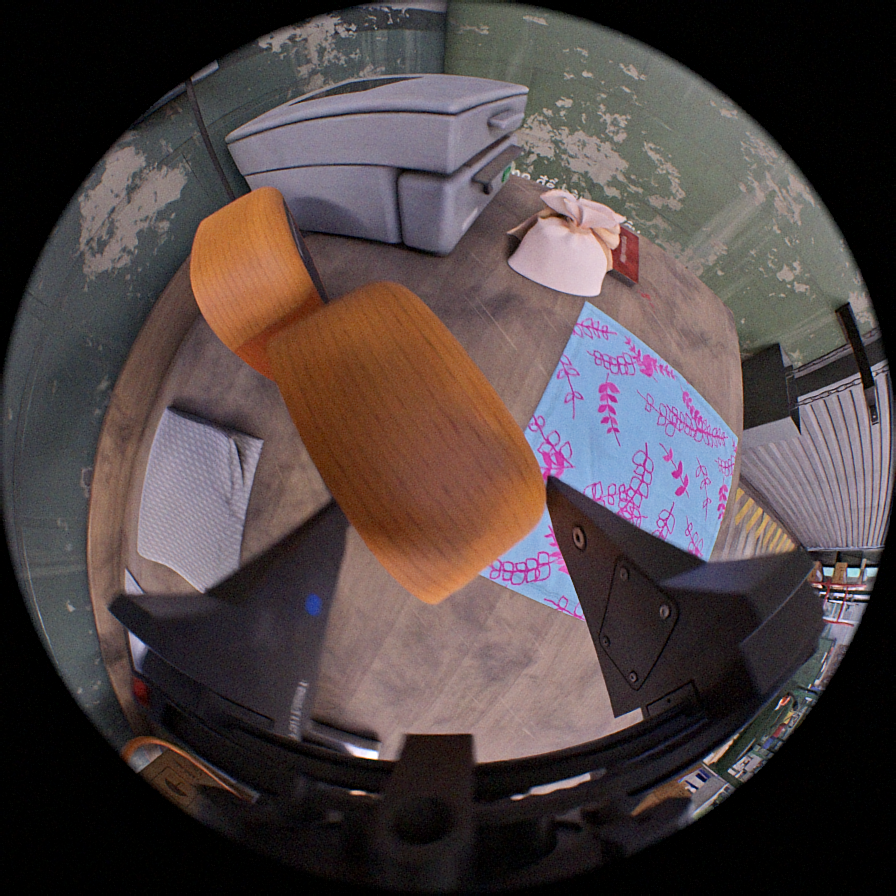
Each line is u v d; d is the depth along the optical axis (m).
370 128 0.097
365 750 0.142
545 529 0.197
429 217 0.176
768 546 1.014
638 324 0.232
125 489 0.177
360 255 0.230
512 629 0.185
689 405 0.220
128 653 0.135
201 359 0.209
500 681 0.177
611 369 0.220
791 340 0.324
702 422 0.219
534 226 0.187
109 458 0.147
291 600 0.059
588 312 0.229
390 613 0.184
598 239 0.187
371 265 0.228
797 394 0.352
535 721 0.169
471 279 0.229
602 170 0.352
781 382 0.372
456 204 0.164
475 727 0.167
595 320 0.228
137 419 0.180
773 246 0.184
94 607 0.096
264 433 0.201
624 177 0.337
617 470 0.206
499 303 0.226
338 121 0.089
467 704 0.172
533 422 0.209
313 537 0.073
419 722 0.167
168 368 0.206
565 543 0.079
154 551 0.158
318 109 0.075
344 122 0.090
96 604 0.102
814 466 0.468
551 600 0.189
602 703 0.171
